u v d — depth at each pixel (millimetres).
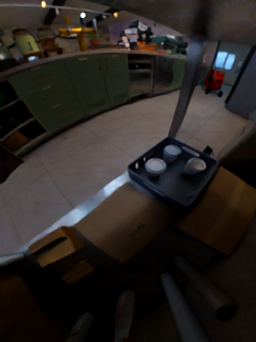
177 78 1540
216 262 234
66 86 696
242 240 244
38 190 689
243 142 354
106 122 1138
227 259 211
